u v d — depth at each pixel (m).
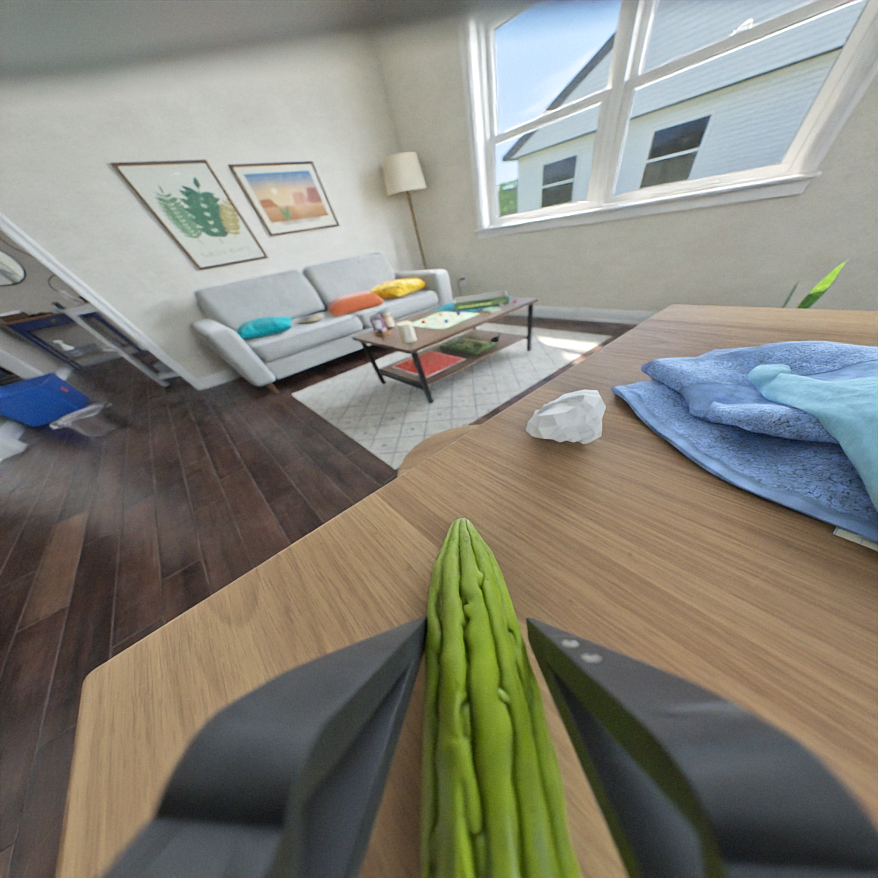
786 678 0.094
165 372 2.479
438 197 2.428
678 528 0.141
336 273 2.275
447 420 1.399
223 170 1.811
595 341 1.904
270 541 0.967
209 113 1.664
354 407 1.663
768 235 1.391
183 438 1.686
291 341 1.839
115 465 1.550
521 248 2.254
